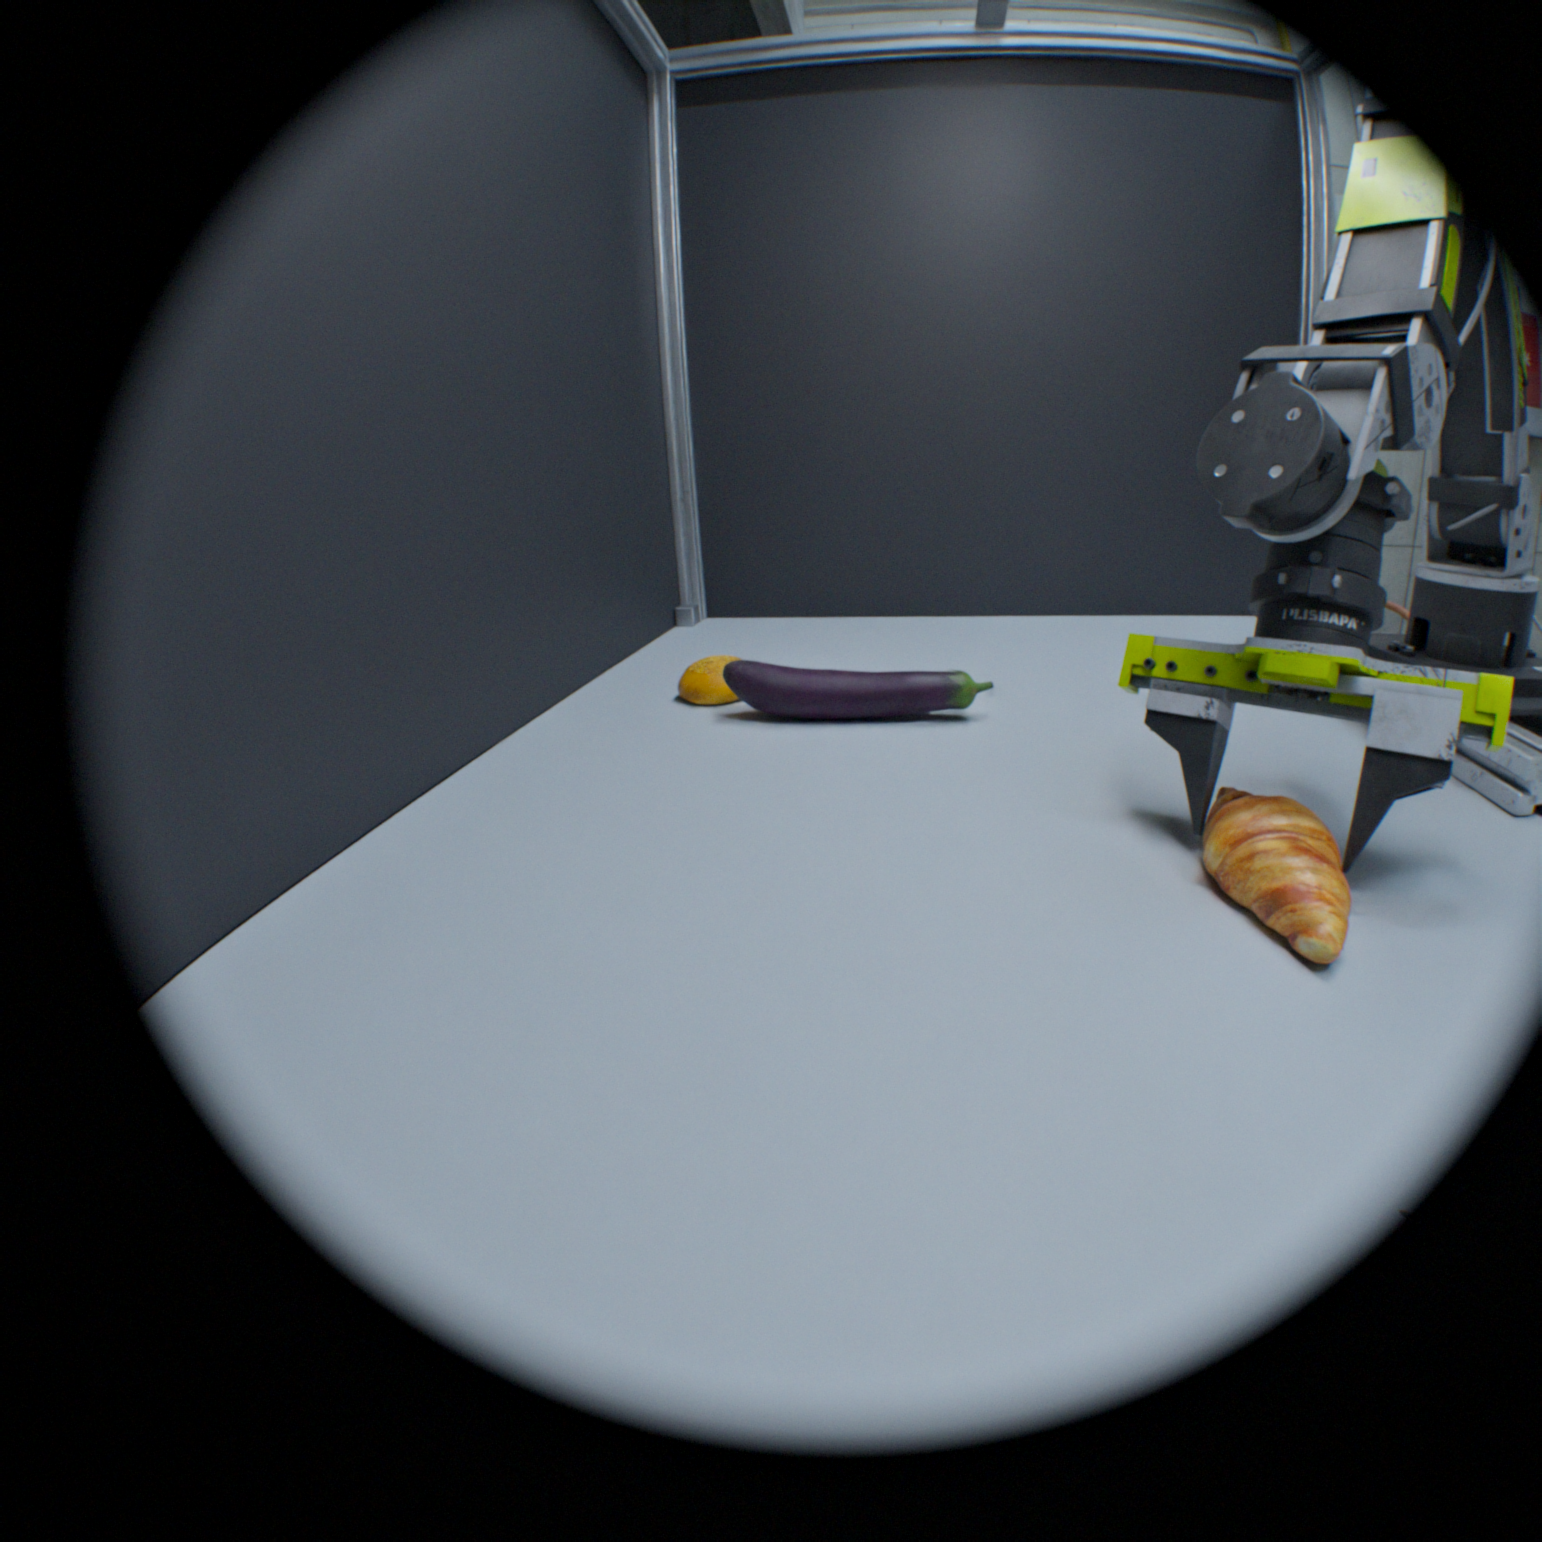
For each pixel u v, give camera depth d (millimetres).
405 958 284
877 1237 171
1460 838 347
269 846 321
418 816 416
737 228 857
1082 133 785
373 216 374
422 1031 243
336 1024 242
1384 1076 205
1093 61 756
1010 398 886
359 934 299
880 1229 174
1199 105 757
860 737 531
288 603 336
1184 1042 233
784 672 559
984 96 783
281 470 328
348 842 378
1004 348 870
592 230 675
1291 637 319
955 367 882
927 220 834
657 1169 192
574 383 656
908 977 275
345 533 376
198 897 276
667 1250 167
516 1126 205
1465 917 280
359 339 376
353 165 348
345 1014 248
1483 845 337
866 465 928
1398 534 1558
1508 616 441
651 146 809
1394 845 347
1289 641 318
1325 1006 241
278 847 327
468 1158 192
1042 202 814
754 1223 176
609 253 719
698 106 816
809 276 867
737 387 915
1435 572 475
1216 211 794
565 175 609
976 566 952
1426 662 475
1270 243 797
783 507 954
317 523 355
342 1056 227
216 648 292
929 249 844
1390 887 311
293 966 273
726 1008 260
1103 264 828
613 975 278
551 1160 193
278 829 328
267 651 323
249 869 308
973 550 946
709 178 841
